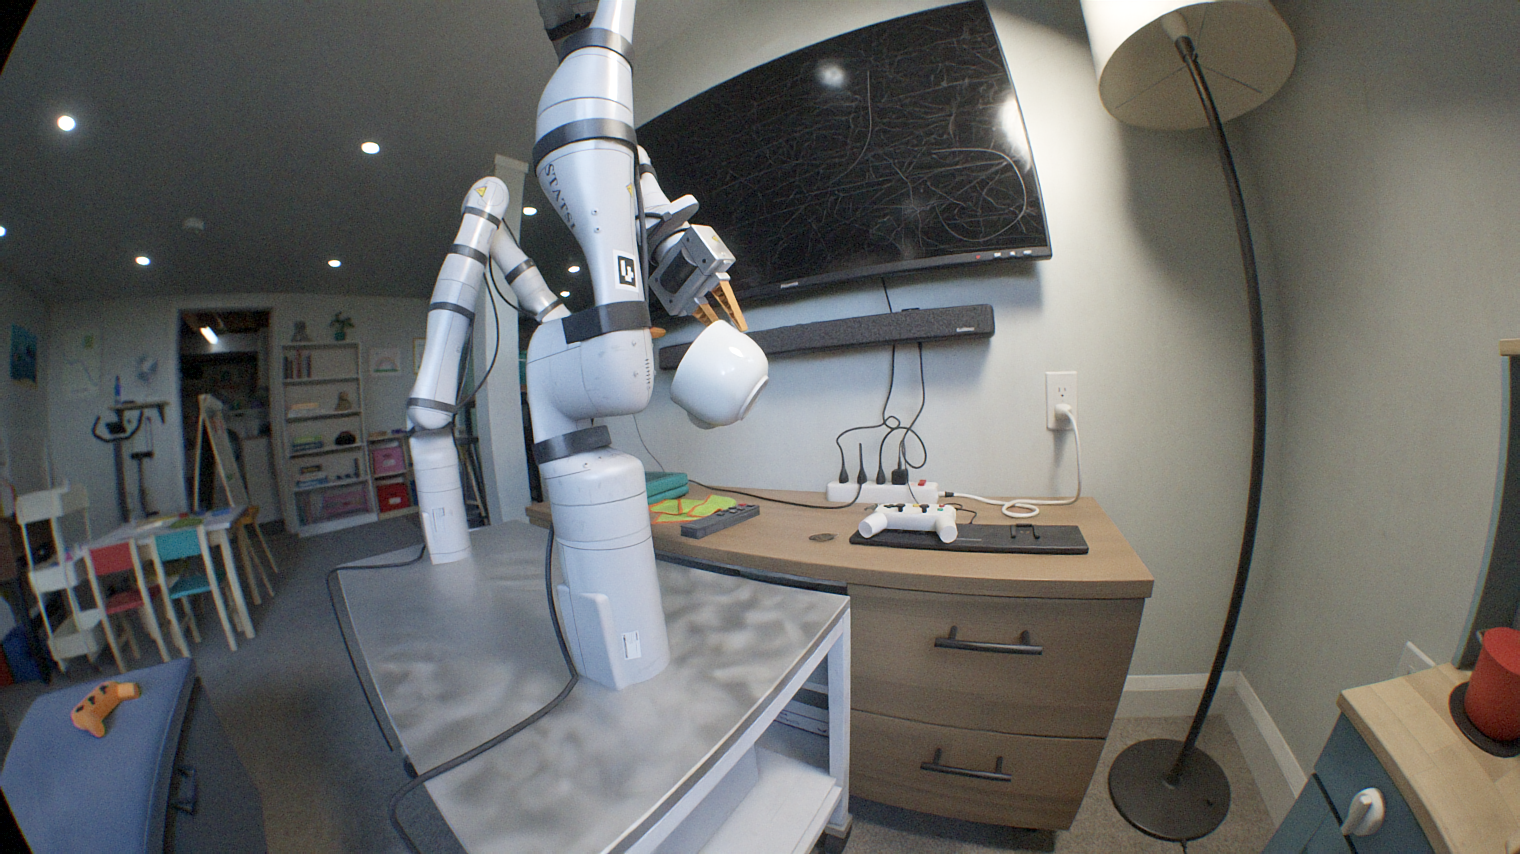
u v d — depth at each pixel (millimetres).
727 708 309
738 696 325
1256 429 386
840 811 519
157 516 1002
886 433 938
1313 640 320
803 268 901
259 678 628
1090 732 401
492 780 200
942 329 783
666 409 1250
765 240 939
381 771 543
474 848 142
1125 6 308
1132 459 677
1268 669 429
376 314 2924
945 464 879
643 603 351
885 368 924
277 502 2535
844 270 858
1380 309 204
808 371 1015
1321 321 347
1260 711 407
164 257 753
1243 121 417
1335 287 297
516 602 492
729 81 937
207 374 2555
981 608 477
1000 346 796
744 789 486
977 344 820
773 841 407
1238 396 542
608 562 330
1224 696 537
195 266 1042
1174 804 390
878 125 774
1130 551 445
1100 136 615
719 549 663
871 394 946
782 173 898
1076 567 441
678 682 346
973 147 689
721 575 597
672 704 313
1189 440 609
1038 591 435
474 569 596
